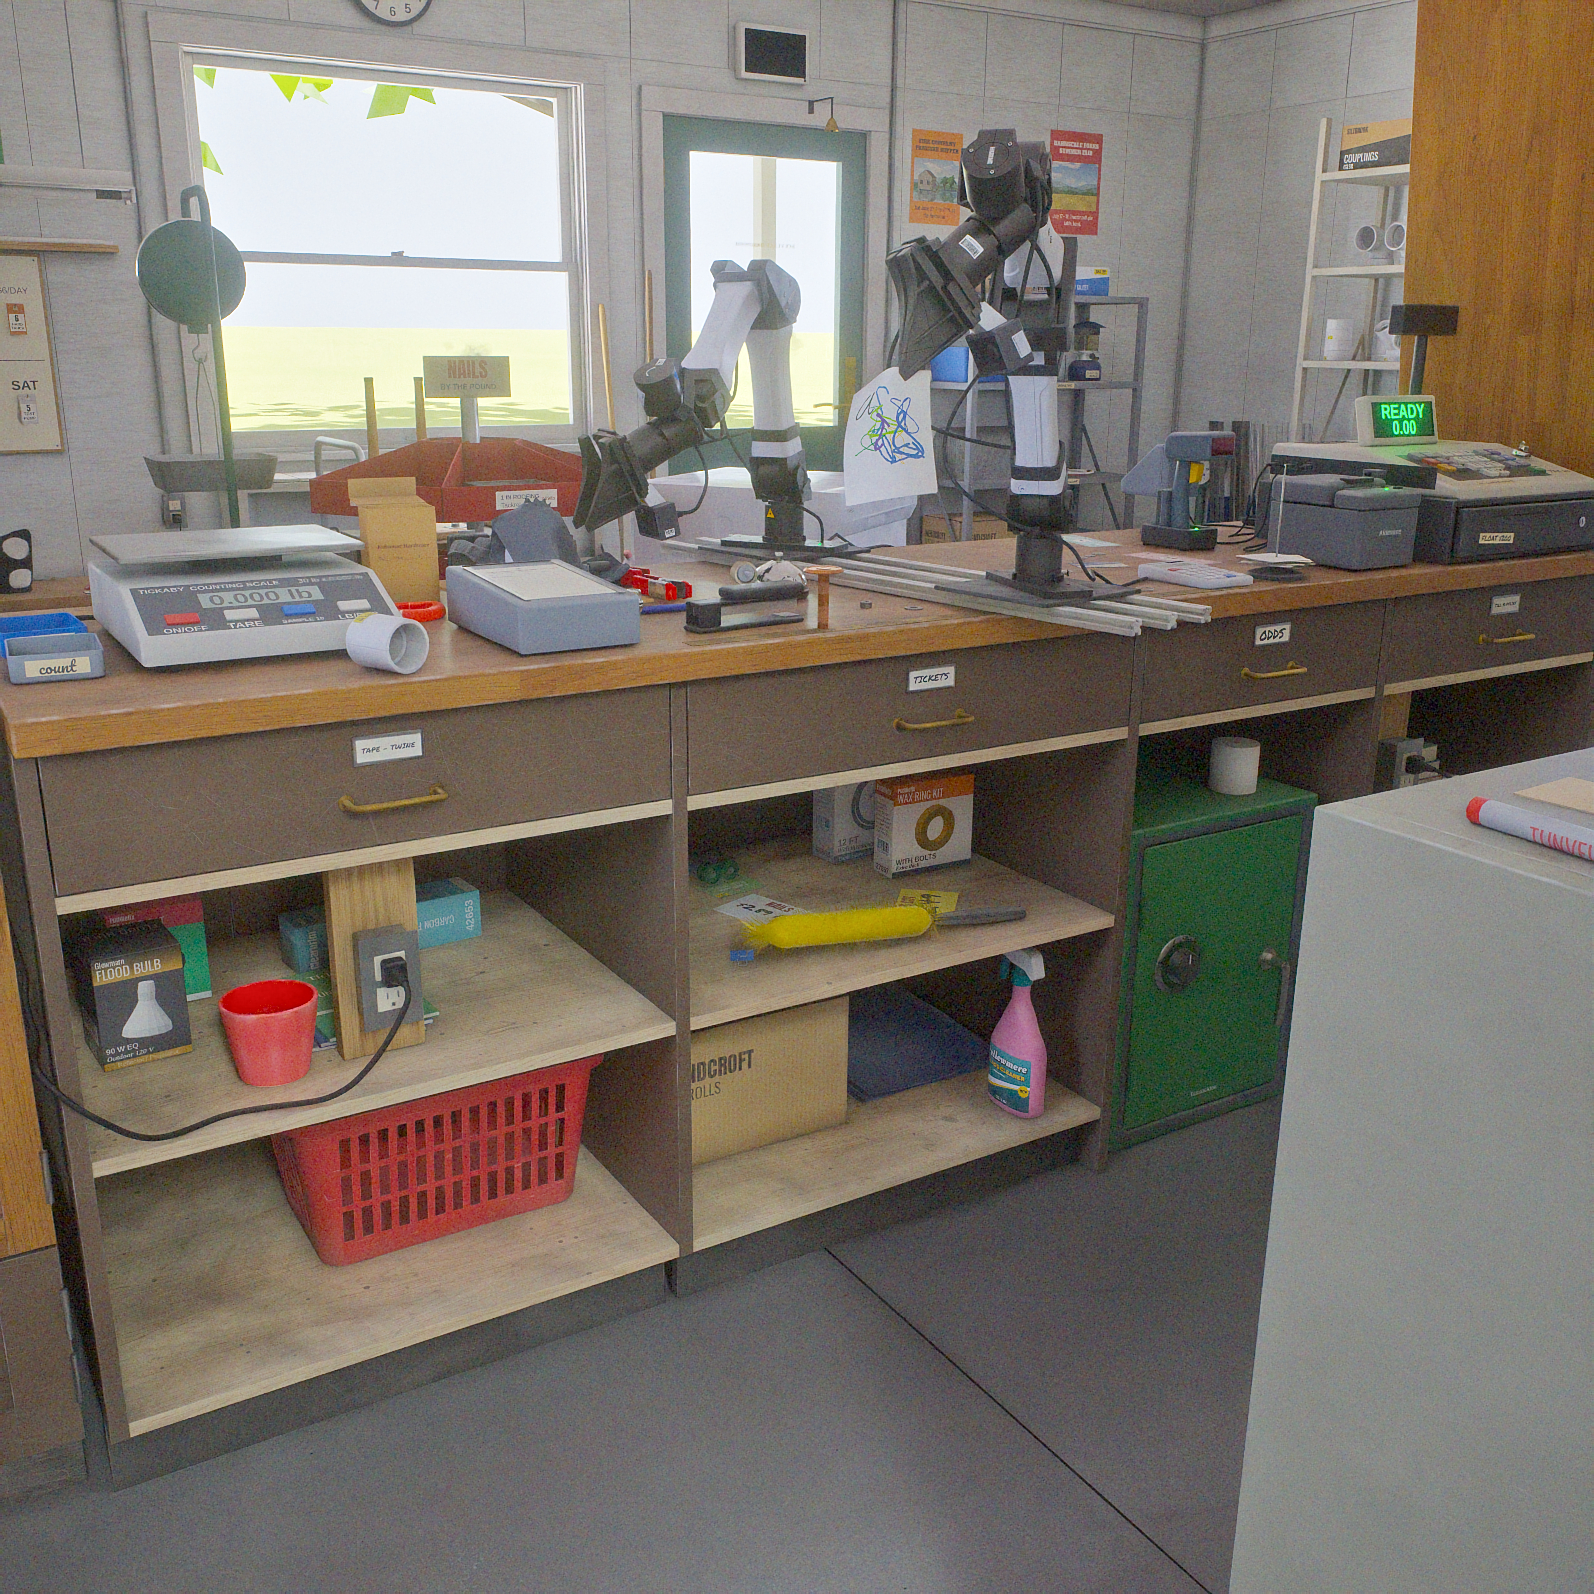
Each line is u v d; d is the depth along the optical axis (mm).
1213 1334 2053
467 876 2369
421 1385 1937
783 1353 2007
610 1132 2187
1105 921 2309
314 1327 1861
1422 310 2826
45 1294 1627
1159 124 6941
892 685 1987
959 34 6289
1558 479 2631
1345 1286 880
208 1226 2070
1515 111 2730
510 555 2104
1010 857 2512
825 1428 1869
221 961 2117
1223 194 6989
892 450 1573
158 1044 1824
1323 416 6701
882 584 2190
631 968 2038
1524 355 2828
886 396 1565
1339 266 6521
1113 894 2312
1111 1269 2195
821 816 2536
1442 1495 842
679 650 1778
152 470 3649
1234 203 6943
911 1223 2305
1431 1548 854
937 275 1533
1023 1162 2418
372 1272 1971
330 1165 1914
